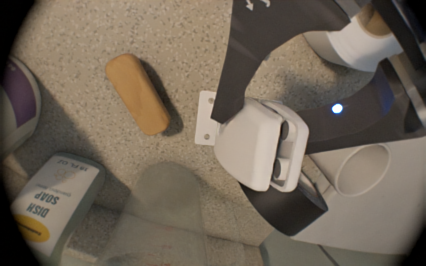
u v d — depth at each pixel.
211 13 0.213
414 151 0.336
